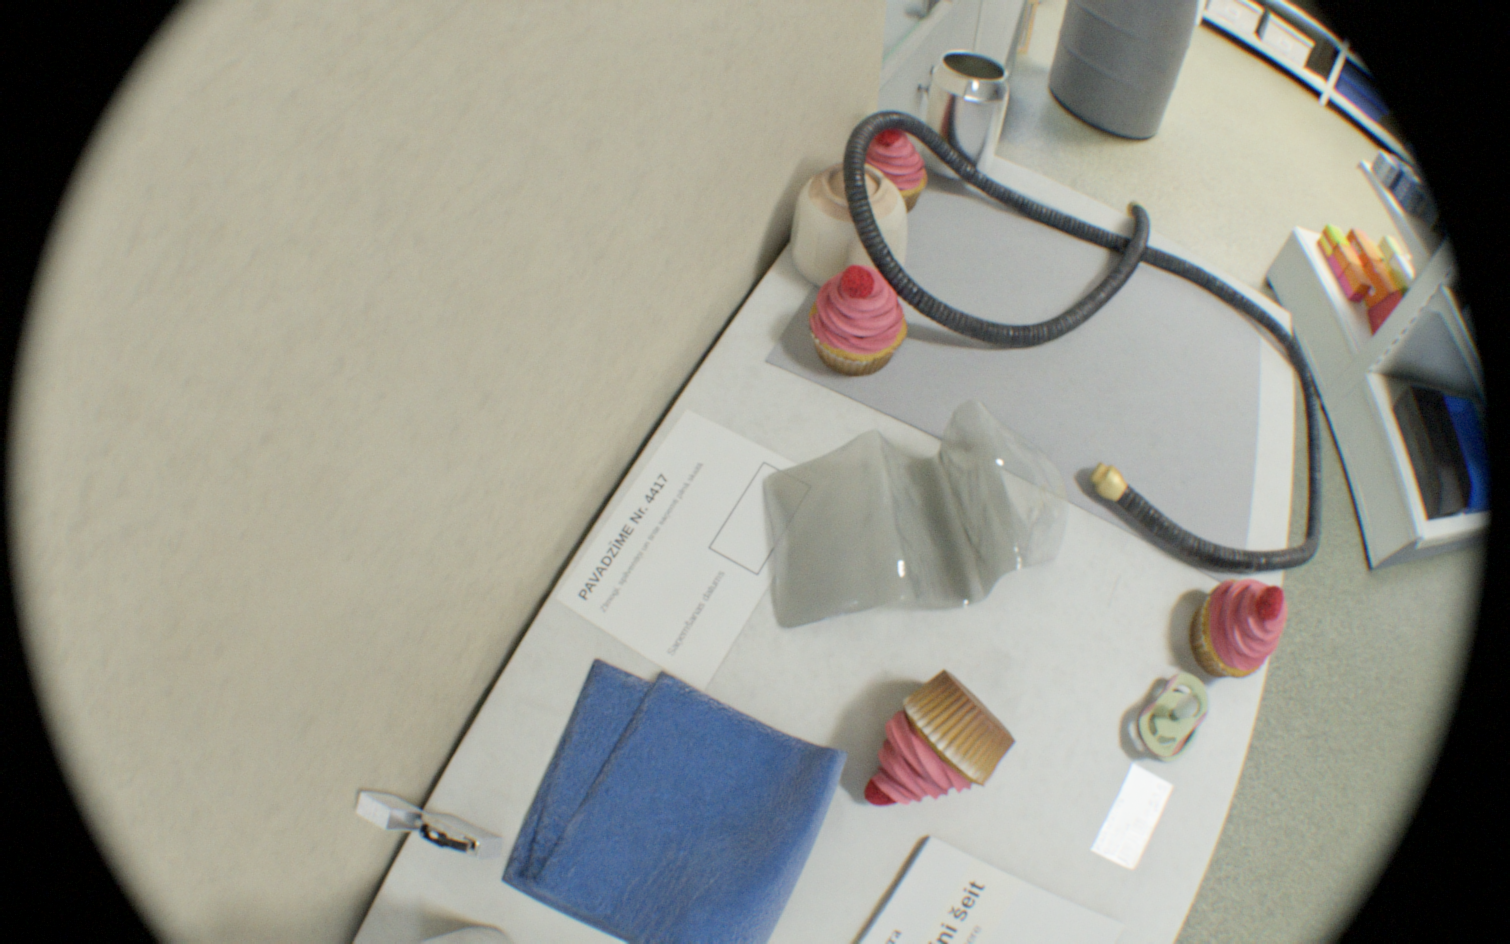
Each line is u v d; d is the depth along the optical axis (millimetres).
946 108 480
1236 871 966
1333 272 1370
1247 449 425
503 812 345
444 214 216
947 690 313
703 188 386
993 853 325
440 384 258
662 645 386
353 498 234
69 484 106
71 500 108
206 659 178
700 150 360
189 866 173
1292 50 2300
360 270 192
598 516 457
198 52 93
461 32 174
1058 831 326
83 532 115
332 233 173
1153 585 387
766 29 351
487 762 358
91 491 115
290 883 250
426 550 293
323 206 164
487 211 237
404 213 198
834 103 506
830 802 325
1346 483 1340
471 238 236
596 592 401
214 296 140
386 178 183
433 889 321
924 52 905
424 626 313
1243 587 334
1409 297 971
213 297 140
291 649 223
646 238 356
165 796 160
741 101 372
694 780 347
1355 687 1097
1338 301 1317
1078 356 463
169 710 161
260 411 175
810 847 315
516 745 363
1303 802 1002
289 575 212
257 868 222
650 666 382
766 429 446
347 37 136
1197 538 378
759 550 409
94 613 123
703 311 469
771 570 404
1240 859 977
